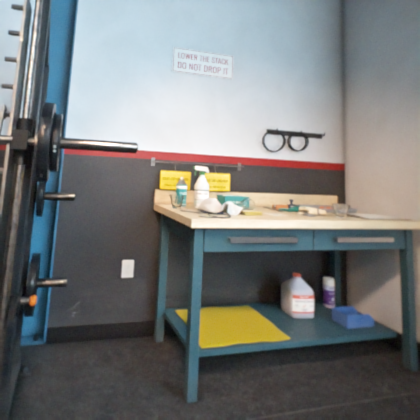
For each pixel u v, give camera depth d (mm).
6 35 1838
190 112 2077
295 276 1904
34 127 1306
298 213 1737
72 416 1226
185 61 2104
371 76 2204
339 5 2495
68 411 1250
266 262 2098
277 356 1709
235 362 1635
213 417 1257
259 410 1307
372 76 2196
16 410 1242
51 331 1727
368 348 1838
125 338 1815
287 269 2132
